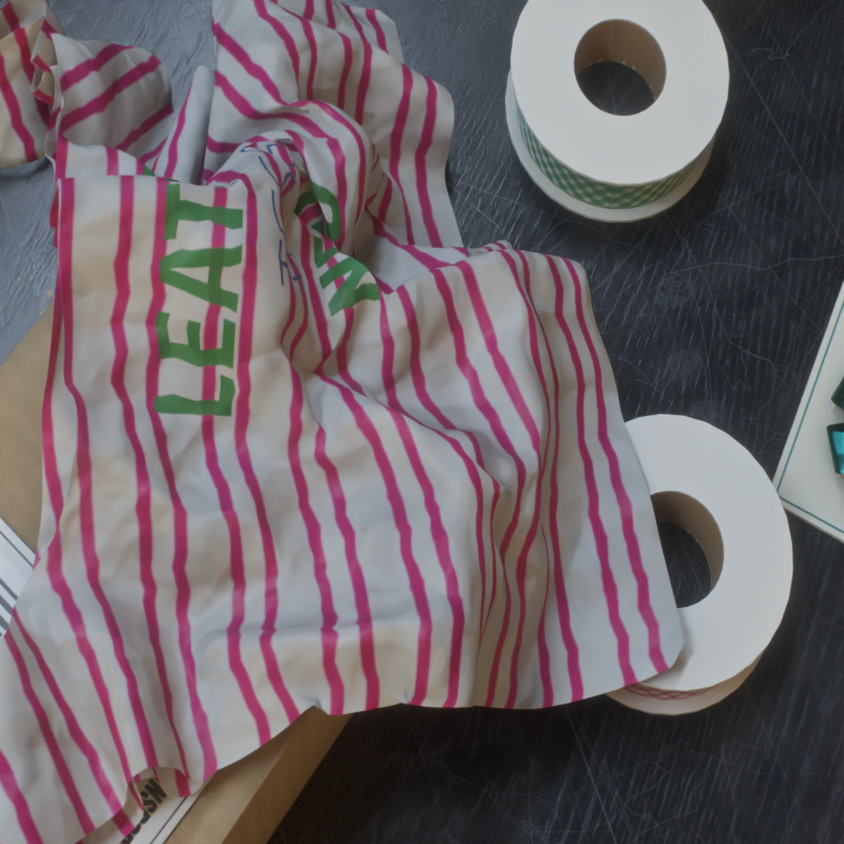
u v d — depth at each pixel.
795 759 0.657
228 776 0.574
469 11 0.752
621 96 0.742
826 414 0.699
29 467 0.604
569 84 0.714
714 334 0.710
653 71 0.736
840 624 0.674
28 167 0.719
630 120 0.710
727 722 0.660
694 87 0.716
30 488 0.601
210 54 0.740
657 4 0.728
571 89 0.713
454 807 0.645
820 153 0.738
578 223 0.723
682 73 0.718
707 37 0.724
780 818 0.649
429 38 0.747
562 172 0.716
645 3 0.727
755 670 0.667
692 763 0.654
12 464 0.604
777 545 0.656
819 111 0.745
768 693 0.664
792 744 0.658
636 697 0.659
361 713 0.654
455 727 0.654
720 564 0.660
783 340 0.710
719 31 0.725
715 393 0.702
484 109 0.737
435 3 0.753
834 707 0.664
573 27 0.722
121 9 0.744
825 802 0.652
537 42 0.719
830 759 0.657
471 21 0.751
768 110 0.744
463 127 0.734
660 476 0.662
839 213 0.730
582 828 0.645
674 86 0.716
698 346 0.708
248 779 0.574
